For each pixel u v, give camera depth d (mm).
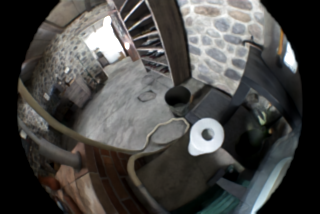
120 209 100
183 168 262
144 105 1128
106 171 238
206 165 238
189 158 281
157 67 1371
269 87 65
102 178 186
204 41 600
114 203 113
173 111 779
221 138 110
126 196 187
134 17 771
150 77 1529
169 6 405
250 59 132
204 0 209
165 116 928
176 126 817
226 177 162
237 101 164
